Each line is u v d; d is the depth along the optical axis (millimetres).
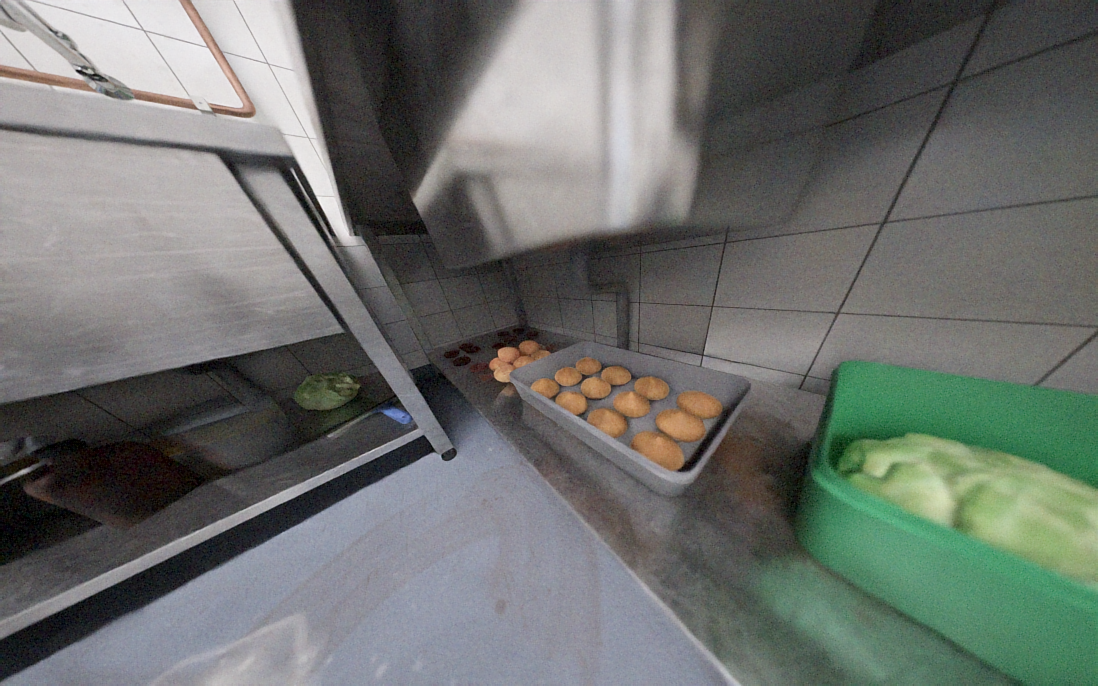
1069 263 270
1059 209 262
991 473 188
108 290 235
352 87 235
